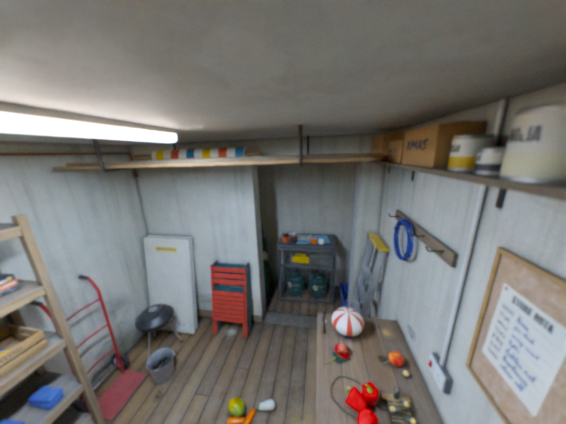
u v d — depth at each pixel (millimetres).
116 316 2343
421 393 1173
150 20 242
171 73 397
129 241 2489
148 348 2329
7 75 379
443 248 1042
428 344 1205
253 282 2685
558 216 563
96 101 569
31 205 1634
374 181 2096
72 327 1923
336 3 225
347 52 339
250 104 667
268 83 474
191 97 564
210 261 2711
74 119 691
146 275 2745
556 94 573
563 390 536
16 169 1550
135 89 482
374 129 1638
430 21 264
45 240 1722
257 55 338
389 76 457
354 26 268
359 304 2441
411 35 295
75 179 1927
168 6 221
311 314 2958
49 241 1748
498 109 733
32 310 1650
